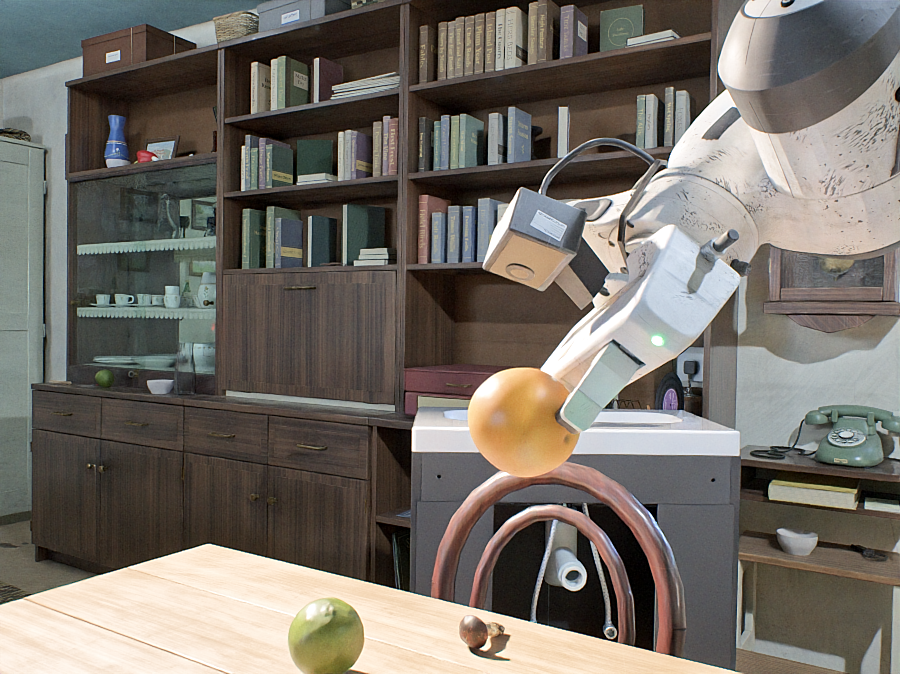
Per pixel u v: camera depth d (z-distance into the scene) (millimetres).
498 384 461
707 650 1440
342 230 2847
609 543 1004
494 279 2710
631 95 2442
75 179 3487
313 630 710
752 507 2291
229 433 2751
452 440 1421
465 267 2420
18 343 4034
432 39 2567
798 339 2219
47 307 4193
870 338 2123
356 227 2840
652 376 2418
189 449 2866
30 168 4054
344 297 2672
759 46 425
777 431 2252
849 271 2138
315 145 3015
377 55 2966
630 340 420
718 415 2119
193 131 3521
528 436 444
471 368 2439
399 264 2549
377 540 2449
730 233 404
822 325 2046
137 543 3031
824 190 461
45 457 3357
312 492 2548
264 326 2875
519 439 445
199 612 900
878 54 405
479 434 461
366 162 2751
